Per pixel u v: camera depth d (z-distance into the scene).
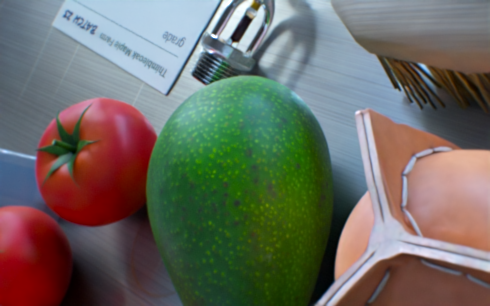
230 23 0.393
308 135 0.291
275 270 0.274
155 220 0.291
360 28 0.278
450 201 0.200
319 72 0.349
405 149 0.217
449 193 0.201
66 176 0.358
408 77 0.295
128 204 0.362
